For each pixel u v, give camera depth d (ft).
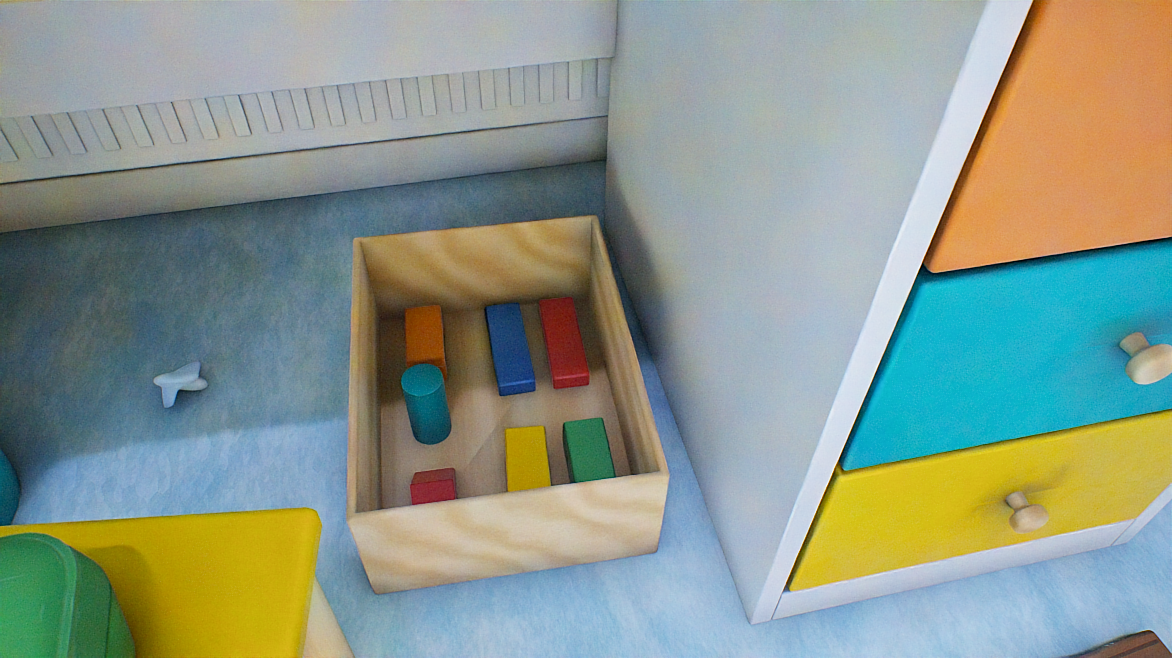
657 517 2.382
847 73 1.394
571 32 2.828
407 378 2.624
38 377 2.971
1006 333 1.565
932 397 1.676
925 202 1.270
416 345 2.892
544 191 3.734
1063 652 2.361
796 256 1.702
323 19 2.612
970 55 1.088
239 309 3.212
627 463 2.734
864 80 1.345
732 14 1.838
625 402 2.673
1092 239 1.413
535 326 3.141
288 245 3.464
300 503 2.644
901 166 1.278
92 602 0.998
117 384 2.955
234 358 3.045
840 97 1.428
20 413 2.864
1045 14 1.057
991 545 2.332
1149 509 2.426
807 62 1.527
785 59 1.614
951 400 1.701
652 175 2.686
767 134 1.751
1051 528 2.338
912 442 1.794
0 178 2.950
